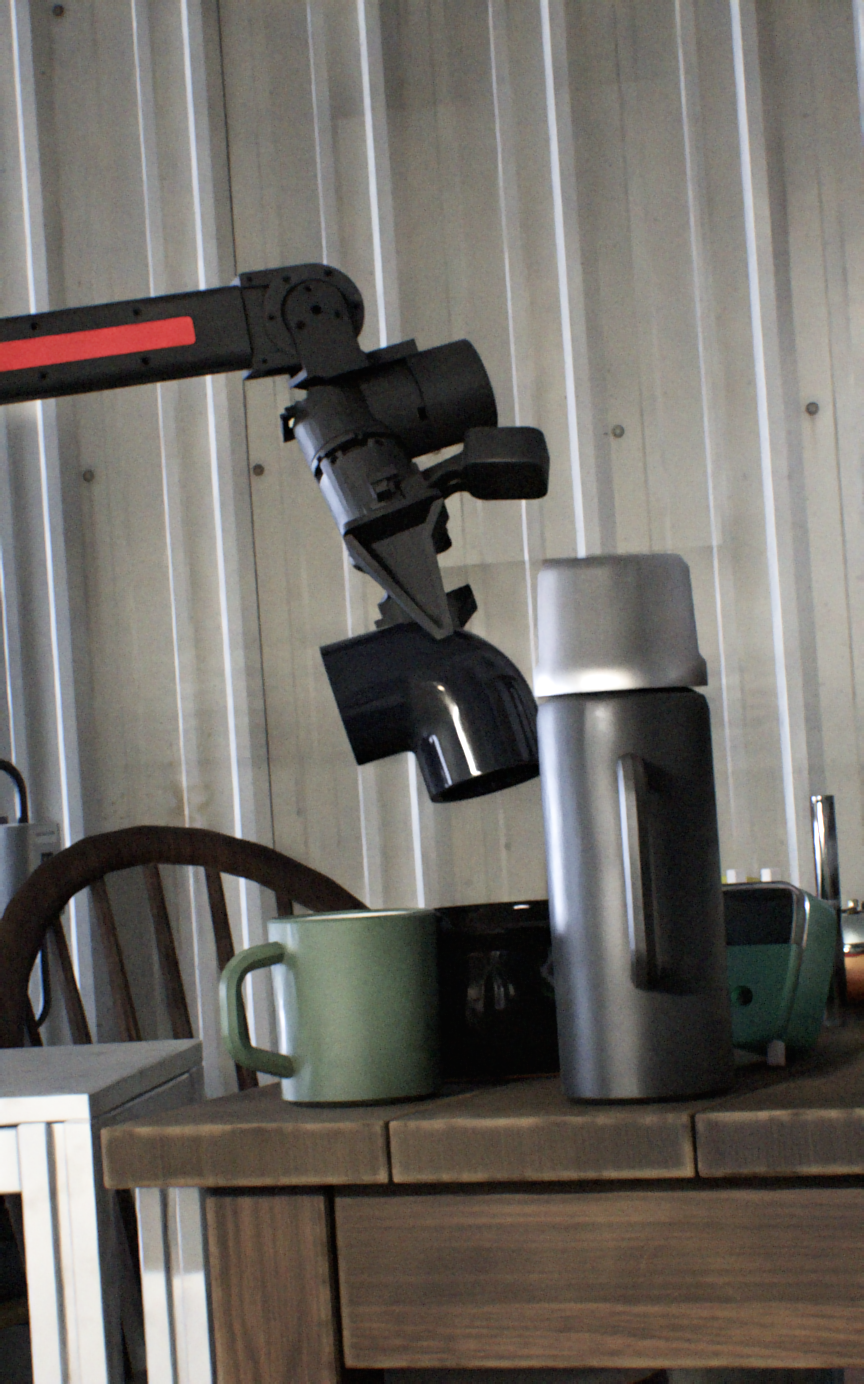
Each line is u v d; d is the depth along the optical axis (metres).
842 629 4.194
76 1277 1.930
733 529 4.237
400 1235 1.709
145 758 4.497
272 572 4.437
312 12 4.409
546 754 1.688
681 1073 1.663
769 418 4.202
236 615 4.433
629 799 1.629
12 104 4.551
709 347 4.242
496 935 1.808
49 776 4.542
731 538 4.236
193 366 2.148
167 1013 4.489
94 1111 1.937
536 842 4.324
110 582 4.511
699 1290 1.660
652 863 1.632
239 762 4.433
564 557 4.309
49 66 4.533
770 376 4.201
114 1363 1.951
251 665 4.434
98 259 4.509
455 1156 1.654
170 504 4.478
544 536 4.316
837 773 4.198
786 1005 1.799
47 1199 1.932
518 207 4.321
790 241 4.211
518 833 4.331
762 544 4.226
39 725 4.546
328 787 4.414
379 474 2.067
